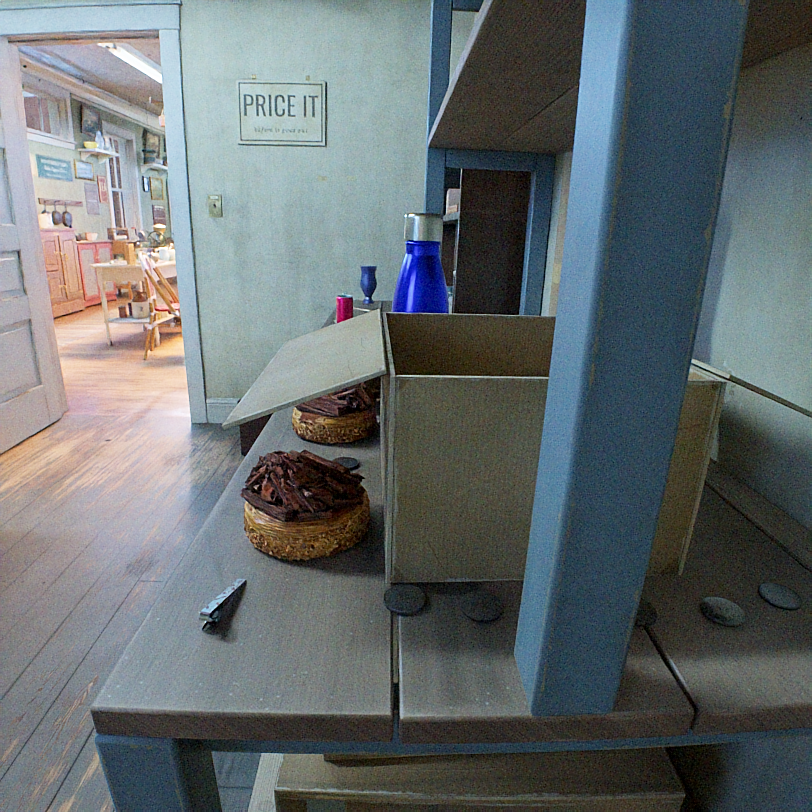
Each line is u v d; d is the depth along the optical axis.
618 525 0.227
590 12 0.195
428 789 0.409
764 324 0.512
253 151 2.603
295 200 2.684
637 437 0.214
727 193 0.570
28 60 5.941
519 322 0.572
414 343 0.573
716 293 0.592
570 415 0.218
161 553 1.812
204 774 0.307
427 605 0.345
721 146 0.179
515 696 0.276
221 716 0.259
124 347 4.843
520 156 1.188
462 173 1.330
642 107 0.174
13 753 1.068
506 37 0.488
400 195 2.691
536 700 0.259
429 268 0.580
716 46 0.168
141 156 9.291
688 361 0.204
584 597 0.238
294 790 0.404
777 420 0.492
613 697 0.259
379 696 0.274
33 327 2.743
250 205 2.685
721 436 0.580
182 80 2.486
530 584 0.271
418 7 2.416
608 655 0.250
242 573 0.370
